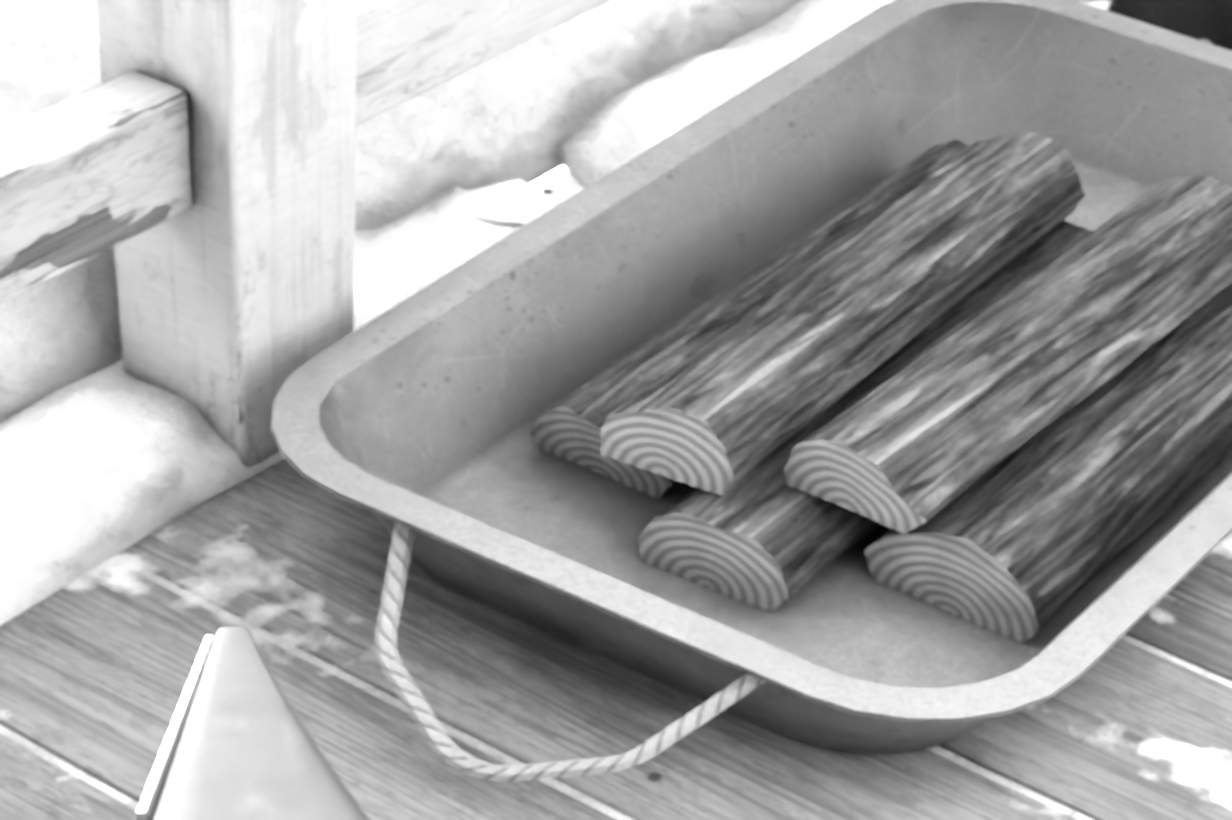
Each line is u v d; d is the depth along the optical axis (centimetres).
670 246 173.1
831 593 156.2
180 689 148.4
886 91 187.2
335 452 148.1
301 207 151.7
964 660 152.4
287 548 157.9
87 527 154.7
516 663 151.4
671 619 139.0
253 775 28.4
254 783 28.1
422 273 172.1
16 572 151.5
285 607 154.0
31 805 141.2
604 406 160.9
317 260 155.7
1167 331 164.9
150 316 157.9
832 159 184.2
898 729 141.6
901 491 150.5
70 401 159.4
